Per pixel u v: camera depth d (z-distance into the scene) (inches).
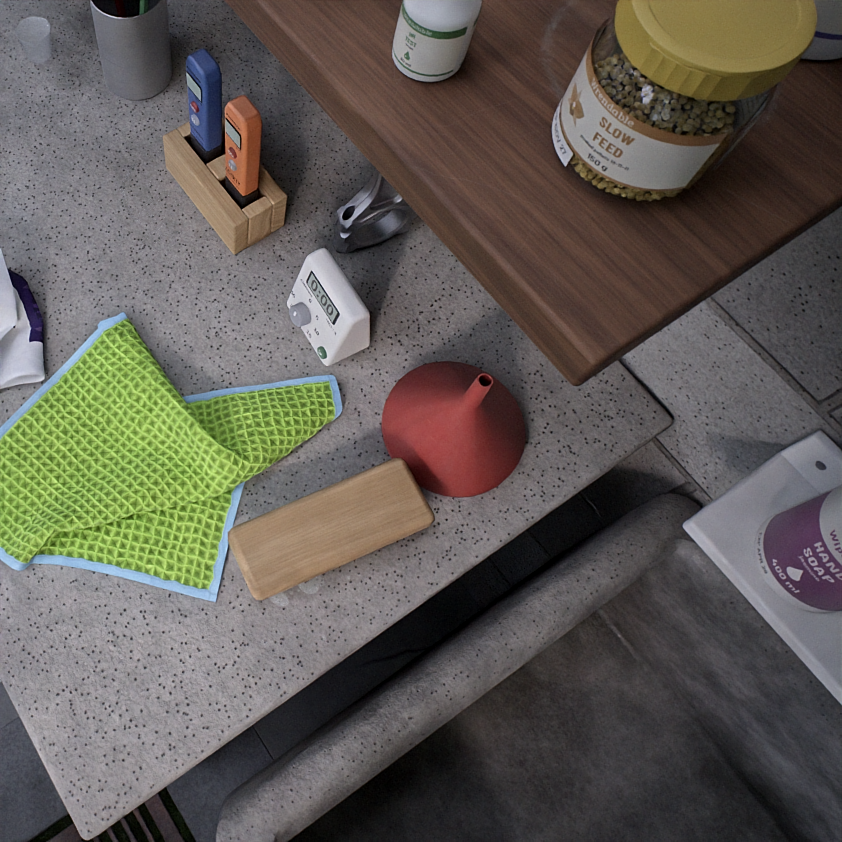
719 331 27.95
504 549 52.19
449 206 16.08
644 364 32.03
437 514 30.82
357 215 32.66
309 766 30.01
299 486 31.49
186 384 33.32
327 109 18.13
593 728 38.65
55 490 31.72
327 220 35.94
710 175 16.01
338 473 31.61
